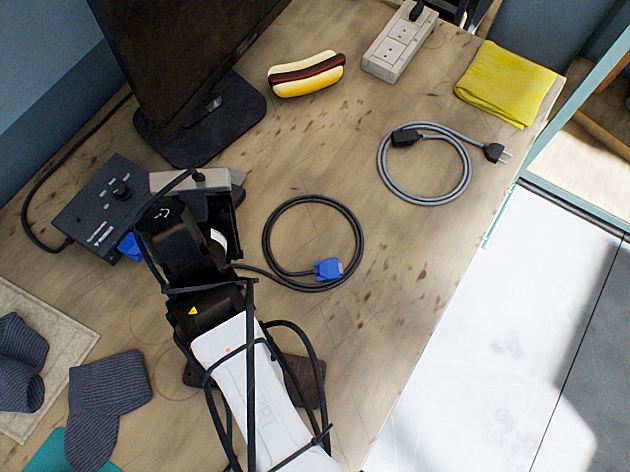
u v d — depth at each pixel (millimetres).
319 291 719
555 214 1687
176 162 786
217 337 431
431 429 1404
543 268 1608
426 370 1468
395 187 789
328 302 717
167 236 456
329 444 413
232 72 860
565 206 1701
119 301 706
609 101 1669
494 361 1485
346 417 656
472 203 789
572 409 1439
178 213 476
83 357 672
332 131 832
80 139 808
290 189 786
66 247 735
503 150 830
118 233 697
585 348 1511
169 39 604
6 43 627
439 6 1043
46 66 699
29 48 660
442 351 1491
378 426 654
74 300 704
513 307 1553
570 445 1401
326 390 669
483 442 1395
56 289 709
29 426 636
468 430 1406
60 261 726
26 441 631
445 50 911
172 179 532
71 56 729
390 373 681
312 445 357
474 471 1365
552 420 1425
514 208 1690
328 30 920
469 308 1547
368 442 645
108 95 841
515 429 1412
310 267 737
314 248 749
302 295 719
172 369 672
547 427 1419
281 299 716
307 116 842
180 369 673
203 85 724
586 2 1586
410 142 811
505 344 1507
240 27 733
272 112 843
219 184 534
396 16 895
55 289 709
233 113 827
